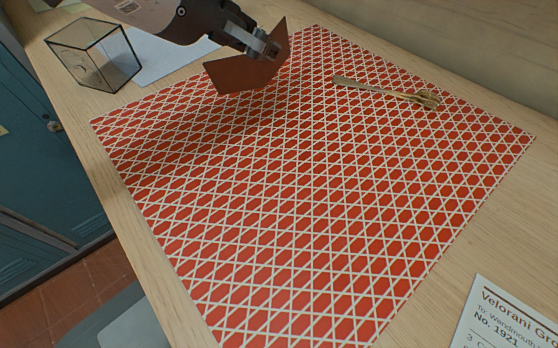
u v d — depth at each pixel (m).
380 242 0.270
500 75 0.412
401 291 0.242
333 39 0.518
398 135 0.362
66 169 0.692
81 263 0.972
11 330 0.844
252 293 0.239
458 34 0.426
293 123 0.373
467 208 0.295
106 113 0.382
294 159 0.334
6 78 0.499
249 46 0.236
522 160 0.340
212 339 0.219
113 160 0.330
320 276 0.249
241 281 0.246
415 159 0.337
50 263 0.867
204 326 0.225
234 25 0.219
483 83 0.435
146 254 0.262
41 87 0.543
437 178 0.319
